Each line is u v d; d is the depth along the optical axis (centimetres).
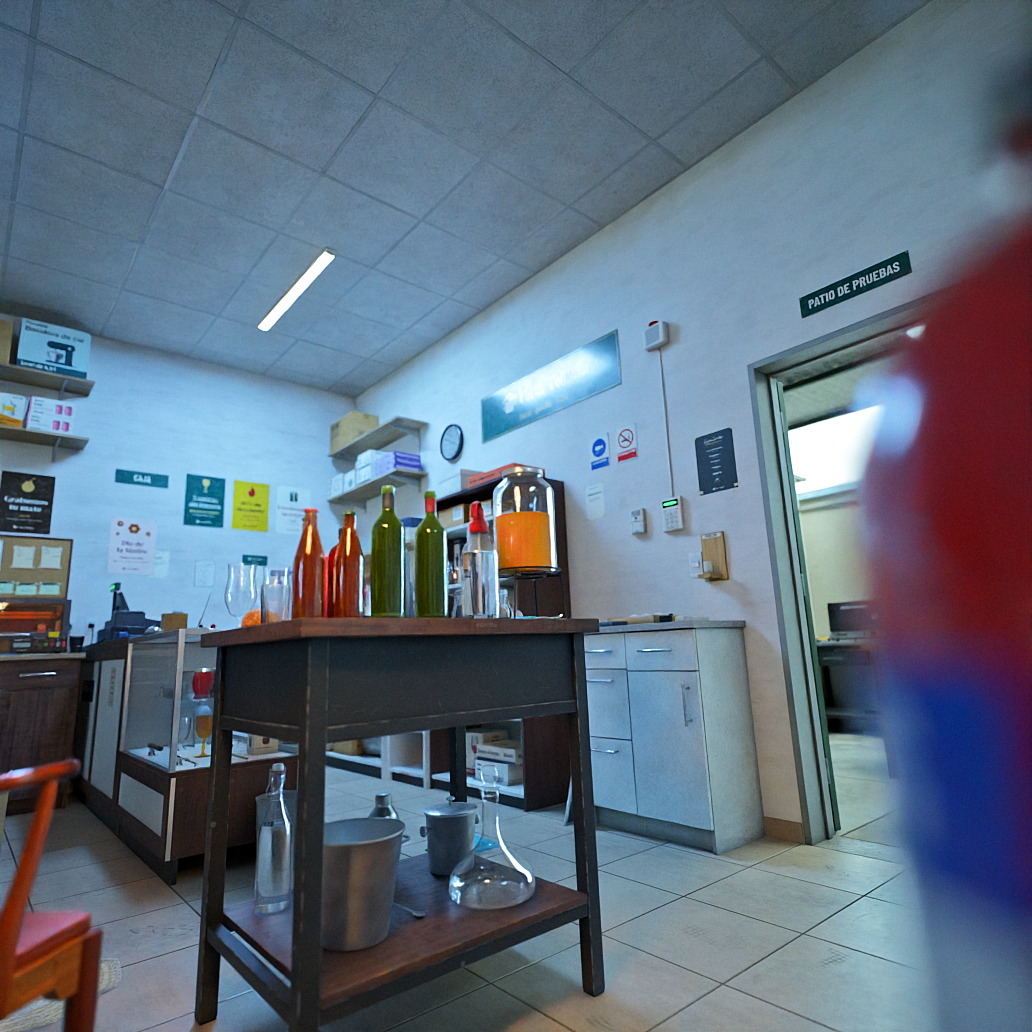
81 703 433.0
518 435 431.8
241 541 536.2
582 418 386.9
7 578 434.1
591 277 393.6
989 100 15.5
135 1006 159.3
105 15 253.7
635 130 317.7
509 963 172.3
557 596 372.5
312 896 117.2
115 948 192.3
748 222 313.6
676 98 300.7
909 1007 146.0
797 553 298.0
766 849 258.3
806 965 165.8
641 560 341.9
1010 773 9.8
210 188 346.1
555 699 164.4
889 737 12.7
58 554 454.1
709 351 322.9
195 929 203.1
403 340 519.4
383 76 283.6
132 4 249.8
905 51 266.1
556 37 268.7
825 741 284.5
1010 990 9.8
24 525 445.5
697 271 333.6
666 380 341.6
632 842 273.6
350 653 131.4
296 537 566.9
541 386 418.2
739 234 316.7
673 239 347.9
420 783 404.9
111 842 308.0
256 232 382.7
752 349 304.7
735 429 307.1
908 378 12.2
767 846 262.0
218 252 400.0
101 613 464.9
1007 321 10.4
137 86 284.4
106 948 192.6
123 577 477.6
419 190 352.9
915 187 257.4
